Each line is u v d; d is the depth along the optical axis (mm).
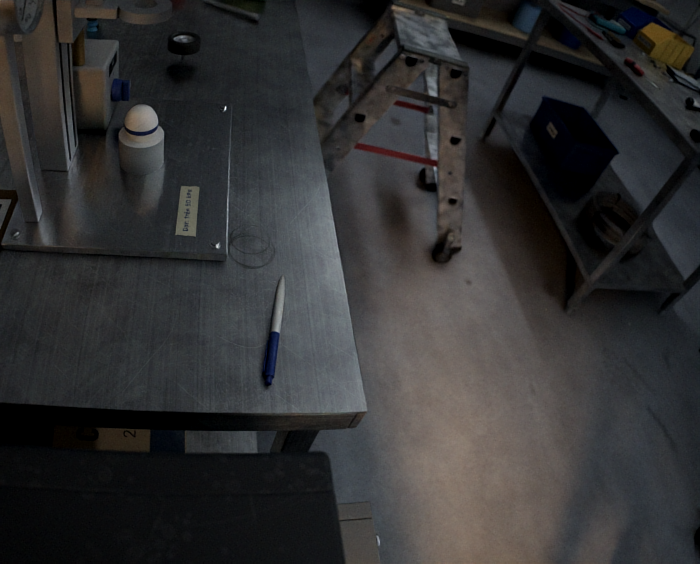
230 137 722
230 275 578
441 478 1393
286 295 581
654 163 3251
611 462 1559
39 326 470
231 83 839
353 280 1788
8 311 469
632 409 1734
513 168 2571
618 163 3033
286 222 655
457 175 1683
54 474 243
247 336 533
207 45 912
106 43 631
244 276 582
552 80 3655
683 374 1933
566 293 2048
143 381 468
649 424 1708
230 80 845
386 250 1926
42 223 537
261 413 483
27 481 235
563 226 2001
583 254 1917
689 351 2041
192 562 236
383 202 2103
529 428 1574
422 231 2050
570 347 1854
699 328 2173
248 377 503
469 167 2455
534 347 1806
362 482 1331
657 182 3057
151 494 254
